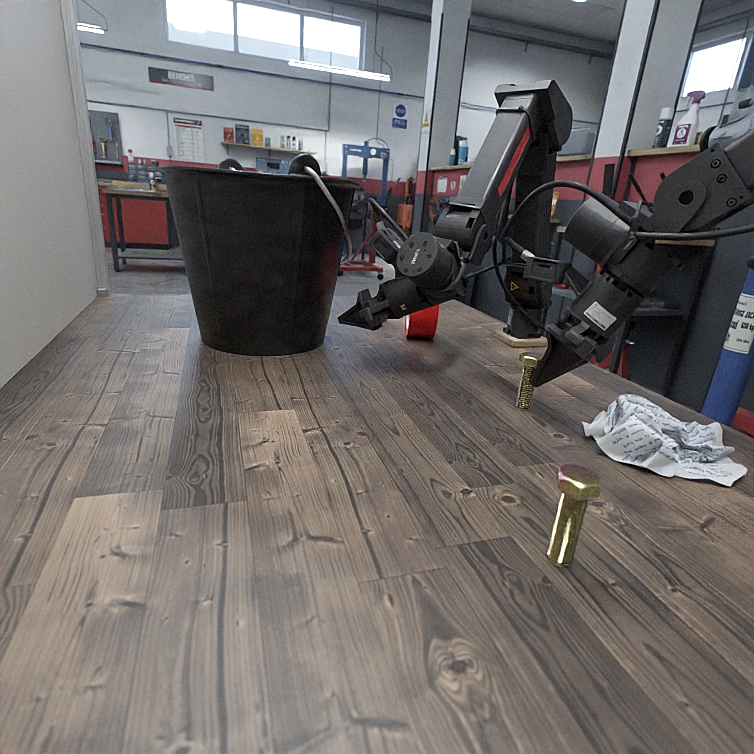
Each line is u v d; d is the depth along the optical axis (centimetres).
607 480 48.3
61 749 22.2
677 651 29.7
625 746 24.2
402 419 58.2
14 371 61.9
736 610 33.3
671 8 255.5
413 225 561.7
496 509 42.2
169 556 34.0
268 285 71.1
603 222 52.9
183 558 33.9
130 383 62.4
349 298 125.3
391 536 37.8
